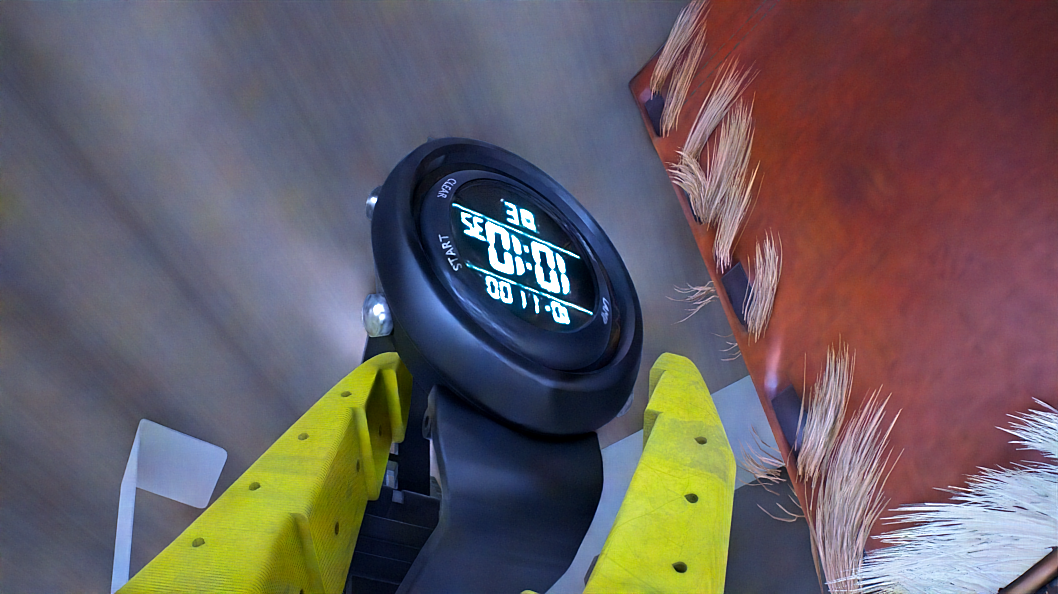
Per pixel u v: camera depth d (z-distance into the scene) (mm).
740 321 105
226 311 164
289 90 136
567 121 150
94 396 173
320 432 98
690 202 121
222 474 196
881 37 98
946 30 90
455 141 123
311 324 170
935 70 89
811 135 102
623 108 150
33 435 178
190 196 146
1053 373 66
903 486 76
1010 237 73
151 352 168
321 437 97
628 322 119
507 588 105
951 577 67
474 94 143
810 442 86
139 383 173
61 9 120
